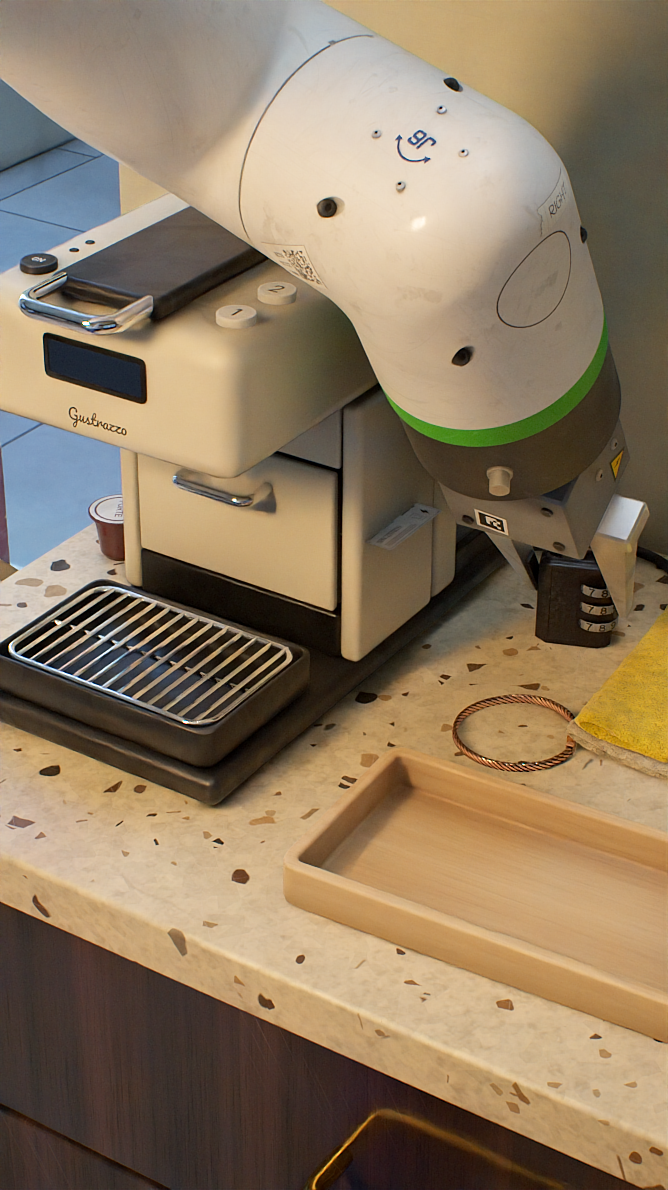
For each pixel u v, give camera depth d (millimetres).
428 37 1209
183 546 1150
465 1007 926
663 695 1107
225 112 888
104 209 4227
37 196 4287
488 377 905
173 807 1049
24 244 4067
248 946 960
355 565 1093
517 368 905
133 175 1368
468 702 1129
